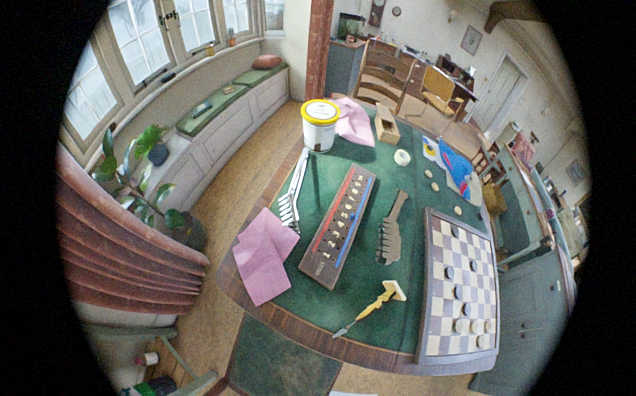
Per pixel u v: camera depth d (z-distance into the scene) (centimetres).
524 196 60.5
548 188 107.5
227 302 75.3
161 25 43.6
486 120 268.5
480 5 91.1
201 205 106.7
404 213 37.4
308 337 22.1
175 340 51.7
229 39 109.3
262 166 133.7
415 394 49.2
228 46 114.2
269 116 175.2
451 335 20.4
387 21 220.8
